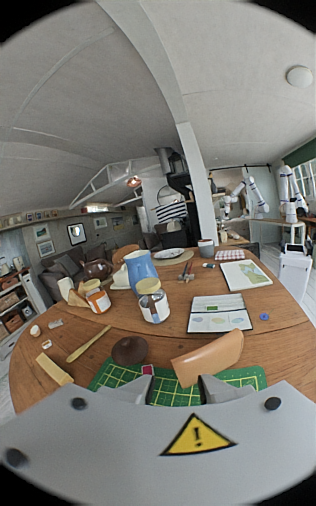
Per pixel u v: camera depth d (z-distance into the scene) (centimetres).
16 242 128.6
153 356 20.5
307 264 51.9
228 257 57.9
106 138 100.7
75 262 219.6
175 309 34.0
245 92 37.4
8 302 79.8
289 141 92.8
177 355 19.9
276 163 184.8
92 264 57.4
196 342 22.0
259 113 60.5
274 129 79.6
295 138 77.9
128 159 176.3
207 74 28.0
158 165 168.9
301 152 92.8
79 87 21.9
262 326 19.8
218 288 38.6
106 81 24.4
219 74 25.6
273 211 241.9
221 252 69.4
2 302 70.7
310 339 10.4
